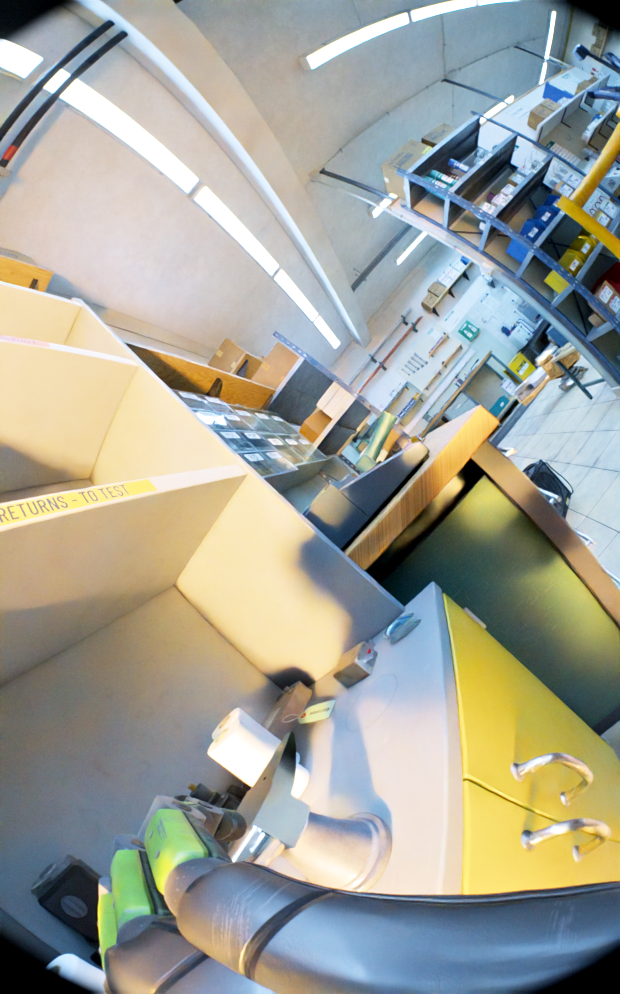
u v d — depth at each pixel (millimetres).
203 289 2065
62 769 194
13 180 486
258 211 1792
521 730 233
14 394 325
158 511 324
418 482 458
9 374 298
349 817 151
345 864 99
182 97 658
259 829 106
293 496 1428
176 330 2179
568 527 409
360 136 1617
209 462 502
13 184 502
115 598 371
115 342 536
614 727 429
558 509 1388
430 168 1311
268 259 2227
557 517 414
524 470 1609
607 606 396
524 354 4488
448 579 519
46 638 262
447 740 170
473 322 4670
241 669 515
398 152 1246
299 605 492
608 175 889
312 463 1503
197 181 1212
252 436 1137
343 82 1016
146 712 337
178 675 423
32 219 728
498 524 482
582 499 1331
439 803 121
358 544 498
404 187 1407
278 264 2457
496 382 4728
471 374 4302
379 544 488
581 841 102
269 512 483
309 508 660
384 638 426
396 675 309
